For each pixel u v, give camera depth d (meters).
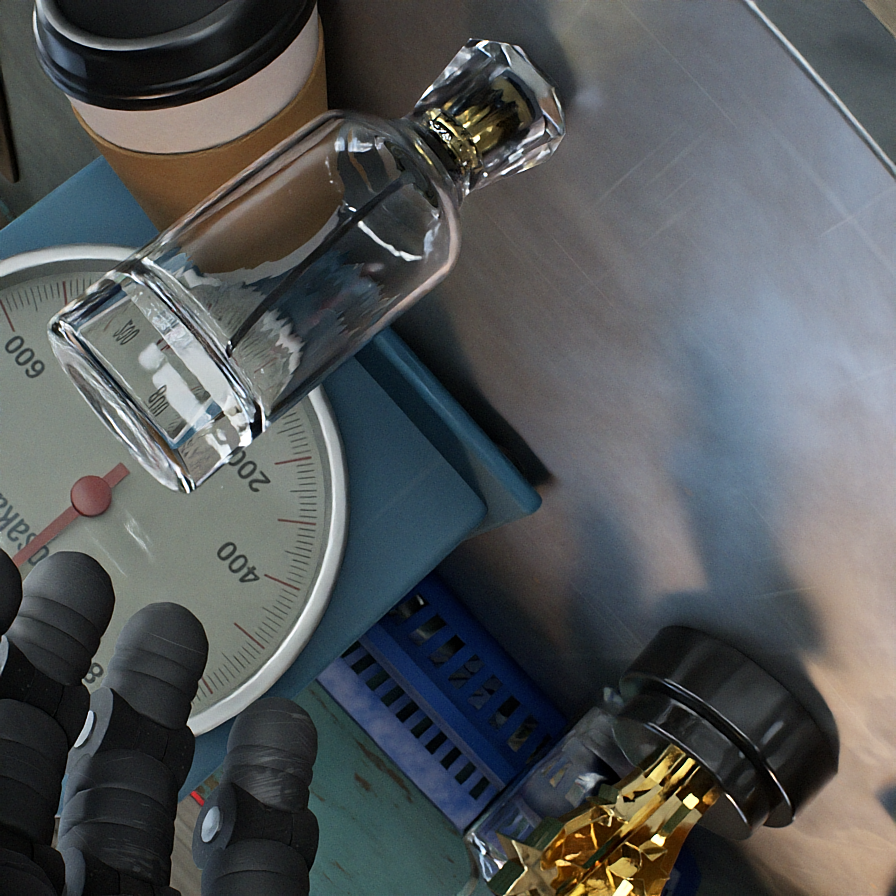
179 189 0.278
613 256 0.265
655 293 0.263
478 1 0.236
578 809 0.364
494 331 0.336
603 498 0.358
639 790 0.368
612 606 0.412
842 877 0.424
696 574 0.345
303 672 0.374
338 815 0.708
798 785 0.348
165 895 0.154
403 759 0.701
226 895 0.162
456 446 0.383
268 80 0.254
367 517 0.389
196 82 0.241
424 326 0.370
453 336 0.359
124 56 0.236
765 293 0.233
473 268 0.320
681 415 0.290
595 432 0.332
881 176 0.187
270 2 0.241
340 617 0.381
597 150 0.242
